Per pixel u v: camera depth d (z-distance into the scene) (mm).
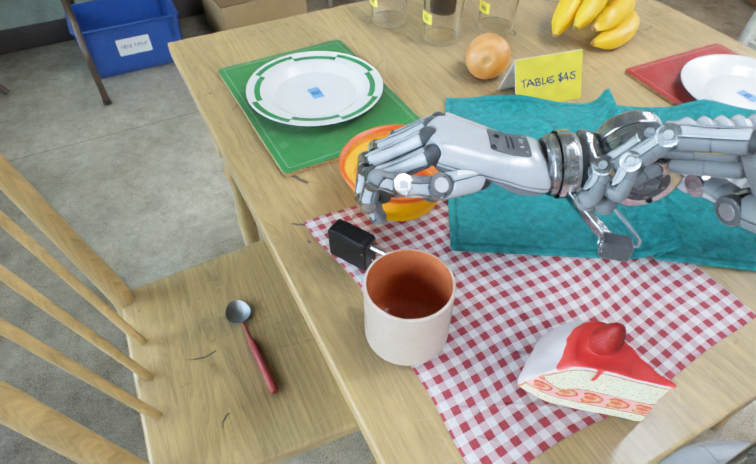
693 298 539
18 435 1188
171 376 801
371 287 482
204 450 726
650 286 549
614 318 522
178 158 1858
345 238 536
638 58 874
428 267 483
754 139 298
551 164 475
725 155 345
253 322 868
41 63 2287
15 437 1185
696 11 2717
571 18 869
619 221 606
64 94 2125
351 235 537
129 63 2213
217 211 1680
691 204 630
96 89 2152
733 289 549
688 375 481
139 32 2144
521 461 426
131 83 2186
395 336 440
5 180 654
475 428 444
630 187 346
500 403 460
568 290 545
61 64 2283
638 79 819
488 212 615
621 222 605
